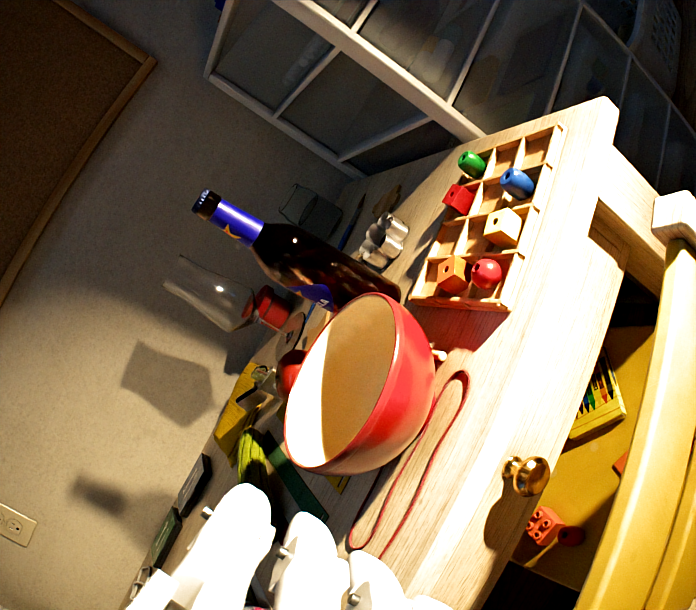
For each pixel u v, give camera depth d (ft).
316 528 0.335
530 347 0.964
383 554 0.868
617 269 1.322
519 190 1.233
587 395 1.496
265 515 0.307
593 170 1.138
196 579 0.175
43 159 2.292
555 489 1.376
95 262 2.382
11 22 2.280
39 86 2.327
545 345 0.983
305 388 1.265
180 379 2.475
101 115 2.476
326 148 2.836
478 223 1.401
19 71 2.280
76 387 2.203
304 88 2.219
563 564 1.139
